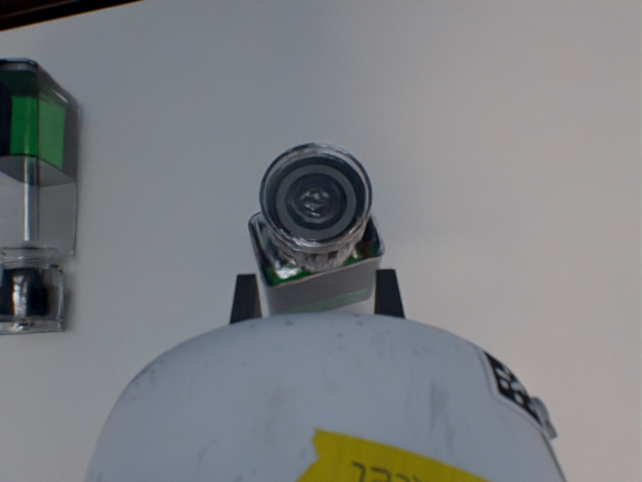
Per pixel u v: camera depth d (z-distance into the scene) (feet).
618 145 0.779
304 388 0.233
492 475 0.214
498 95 0.804
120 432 0.253
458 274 0.722
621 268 0.725
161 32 0.837
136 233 0.739
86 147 0.778
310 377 0.238
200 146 0.779
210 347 0.269
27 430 0.663
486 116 0.793
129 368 0.685
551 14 0.847
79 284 0.718
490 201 0.753
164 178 0.764
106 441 0.259
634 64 0.820
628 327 0.701
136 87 0.808
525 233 0.739
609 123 0.790
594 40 0.832
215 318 0.704
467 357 0.269
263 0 0.855
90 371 0.684
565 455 0.655
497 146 0.779
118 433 0.254
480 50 0.827
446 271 0.723
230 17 0.845
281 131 0.786
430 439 0.218
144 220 0.745
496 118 0.792
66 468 0.651
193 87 0.808
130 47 0.829
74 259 0.728
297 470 0.203
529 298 0.712
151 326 0.701
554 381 0.681
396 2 0.854
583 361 0.688
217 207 0.751
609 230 0.741
